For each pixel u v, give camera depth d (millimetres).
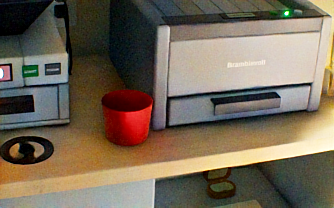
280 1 1384
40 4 1183
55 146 1162
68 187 1088
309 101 1314
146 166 1121
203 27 1160
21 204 1101
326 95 1390
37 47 1190
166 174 1142
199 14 1193
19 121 1198
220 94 1235
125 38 1345
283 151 1209
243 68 1223
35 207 1113
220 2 1360
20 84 1166
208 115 1244
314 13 1240
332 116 1315
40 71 1167
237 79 1230
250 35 1198
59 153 1140
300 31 1229
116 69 1454
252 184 1783
